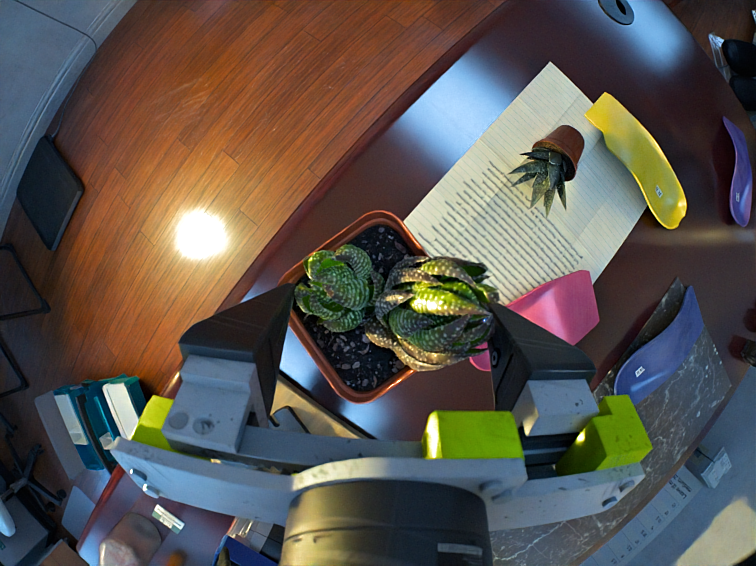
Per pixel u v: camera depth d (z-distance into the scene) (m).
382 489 0.071
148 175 1.141
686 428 0.405
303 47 1.077
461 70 0.360
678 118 0.353
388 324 0.164
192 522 0.443
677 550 0.630
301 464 0.088
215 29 1.067
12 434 1.320
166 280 1.185
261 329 0.117
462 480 0.074
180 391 0.097
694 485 0.755
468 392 0.404
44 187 1.101
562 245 0.381
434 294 0.135
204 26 1.065
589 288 0.382
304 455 0.090
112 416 1.209
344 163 0.380
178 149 1.128
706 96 0.344
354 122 1.109
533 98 0.361
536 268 0.385
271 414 0.398
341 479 0.074
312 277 0.149
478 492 0.078
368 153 0.375
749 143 0.347
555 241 0.381
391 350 0.172
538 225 0.379
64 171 1.094
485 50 0.356
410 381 0.403
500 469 0.075
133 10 1.047
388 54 1.076
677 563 0.590
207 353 0.104
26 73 0.798
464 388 0.403
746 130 0.344
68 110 1.107
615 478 0.083
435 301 0.133
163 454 0.082
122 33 1.062
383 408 0.408
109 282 1.193
